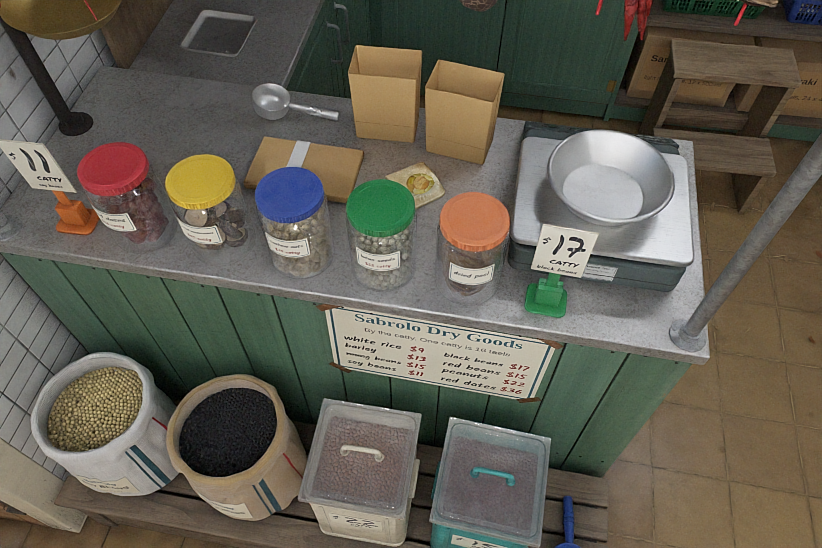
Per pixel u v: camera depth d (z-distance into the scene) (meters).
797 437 1.861
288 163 1.286
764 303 2.110
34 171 1.104
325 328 1.257
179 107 1.405
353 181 1.262
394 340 1.243
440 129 1.266
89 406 1.413
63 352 1.524
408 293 1.138
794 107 2.421
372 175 1.295
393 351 1.281
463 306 1.123
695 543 1.702
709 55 2.120
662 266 1.079
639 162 1.145
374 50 1.267
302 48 1.605
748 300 2.117
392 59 1.278
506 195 1.265
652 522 1.730
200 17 1.632
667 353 1.080
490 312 1.116
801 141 2.519
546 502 1.543
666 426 1.878
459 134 1.261
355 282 1.151
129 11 1.506
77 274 1.264
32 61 1.234
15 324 1.352
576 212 1.089
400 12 2.334
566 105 2.585
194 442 1.361
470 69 1.233
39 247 1.195
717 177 2.417
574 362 1.185
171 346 1.465
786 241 2.250
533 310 1.111
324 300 1.149
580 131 1.274
